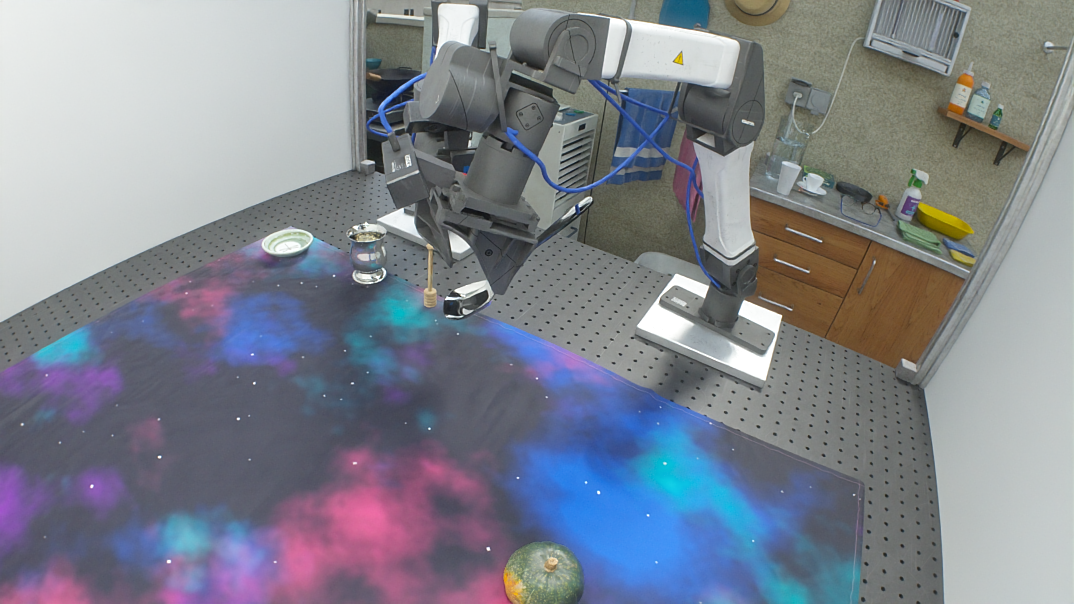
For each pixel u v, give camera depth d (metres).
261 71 0.894
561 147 1.947
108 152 0.683
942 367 0.723
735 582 0.462
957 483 0.532
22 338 0.575
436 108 0.384
